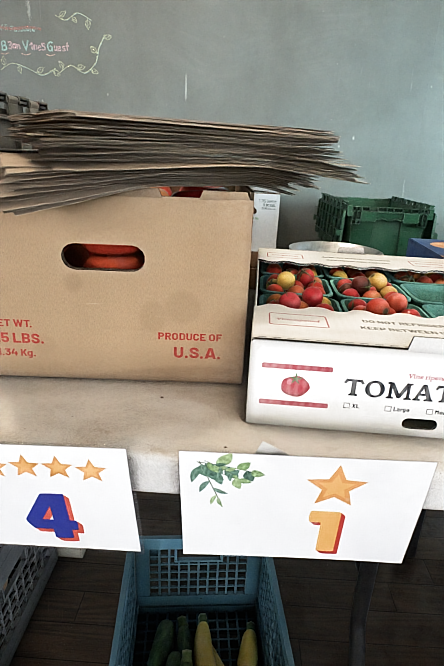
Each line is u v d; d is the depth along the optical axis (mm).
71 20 2345
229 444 432
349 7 2278
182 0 2296
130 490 423
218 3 2294
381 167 2532
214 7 2301
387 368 435
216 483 415
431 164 2516
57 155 411
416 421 476
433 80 2374
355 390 445
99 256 531
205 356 531
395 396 444
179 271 496
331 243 1080
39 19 2348
